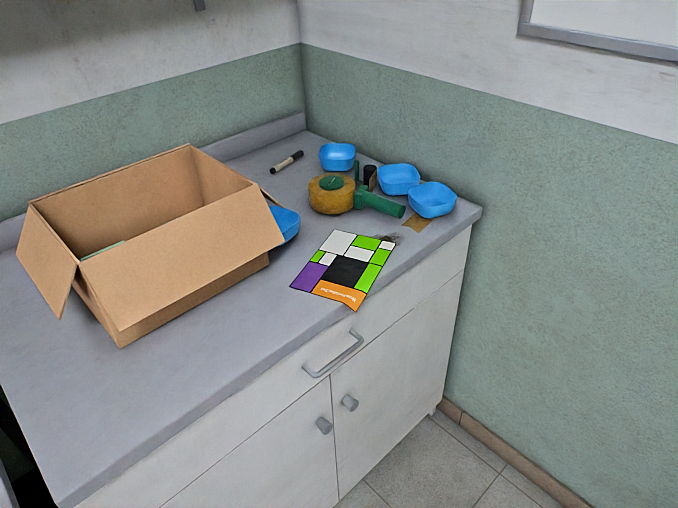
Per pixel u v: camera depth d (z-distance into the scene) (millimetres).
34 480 1312
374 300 999
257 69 1321
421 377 1397
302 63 1415
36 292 933
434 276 1153
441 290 1219
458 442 1616
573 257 1041
